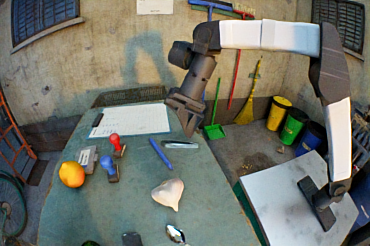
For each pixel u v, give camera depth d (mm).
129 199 247
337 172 143
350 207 135
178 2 844
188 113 319
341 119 124
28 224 395
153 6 817
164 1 811
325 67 112
